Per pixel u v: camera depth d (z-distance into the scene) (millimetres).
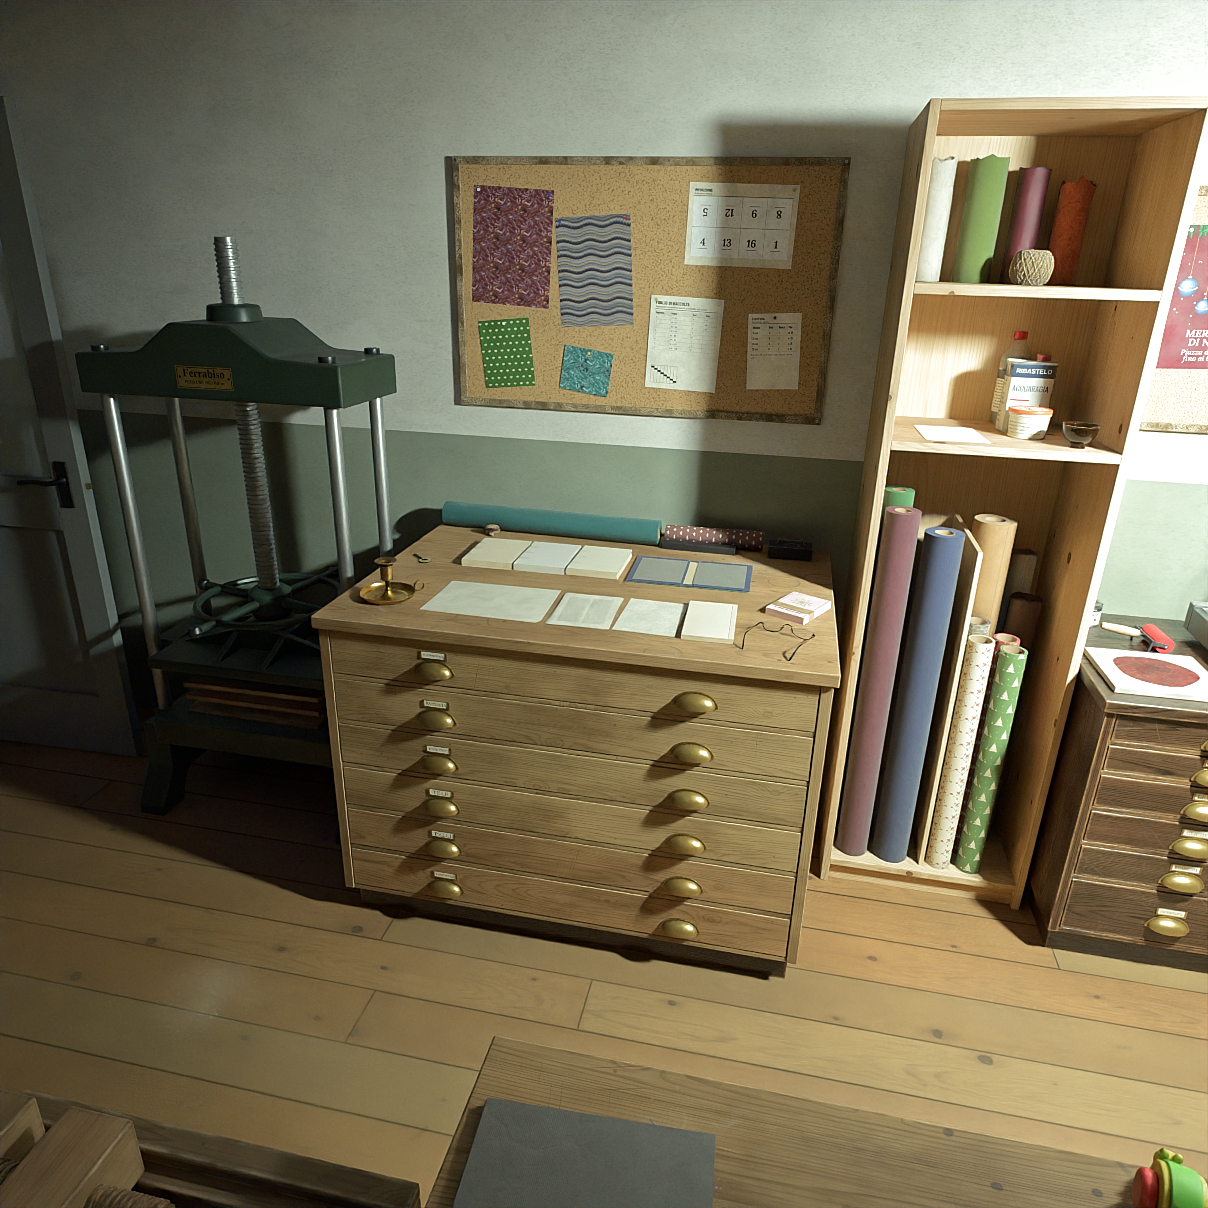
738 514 2677
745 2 2201
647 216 2417
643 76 2307
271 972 2201
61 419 2665
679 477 2674
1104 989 2217
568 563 2431
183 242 2739
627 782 2064
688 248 2423
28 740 3165
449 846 2233
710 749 1985
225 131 2589
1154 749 2055
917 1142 880
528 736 2077
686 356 2527
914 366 2409
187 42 2521
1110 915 2233
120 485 2525
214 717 2721
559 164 2412
